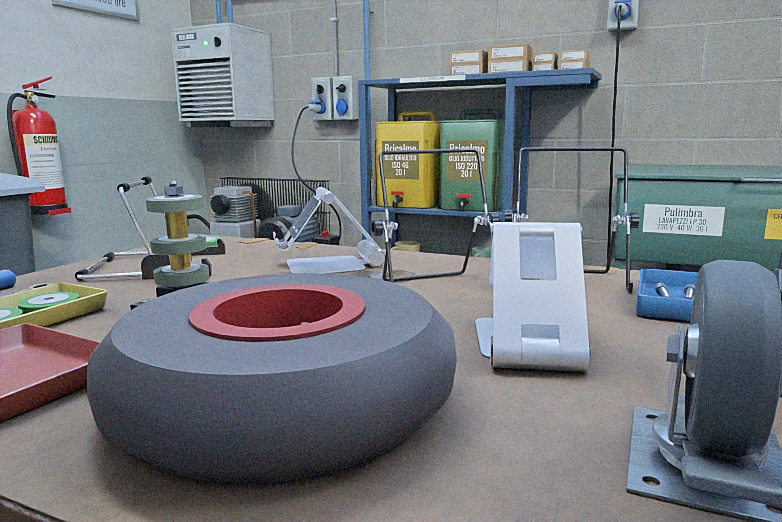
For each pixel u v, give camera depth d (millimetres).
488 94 2376
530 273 582
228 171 3031
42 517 310
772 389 252
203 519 303
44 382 424
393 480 334
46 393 428
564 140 2288
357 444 320
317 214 2714
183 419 303
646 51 2103
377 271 825
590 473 338
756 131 2012
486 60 2160
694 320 328
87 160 2462
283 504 314
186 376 314
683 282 702
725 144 2059
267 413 302
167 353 338
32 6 2197
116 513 308
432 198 2295
